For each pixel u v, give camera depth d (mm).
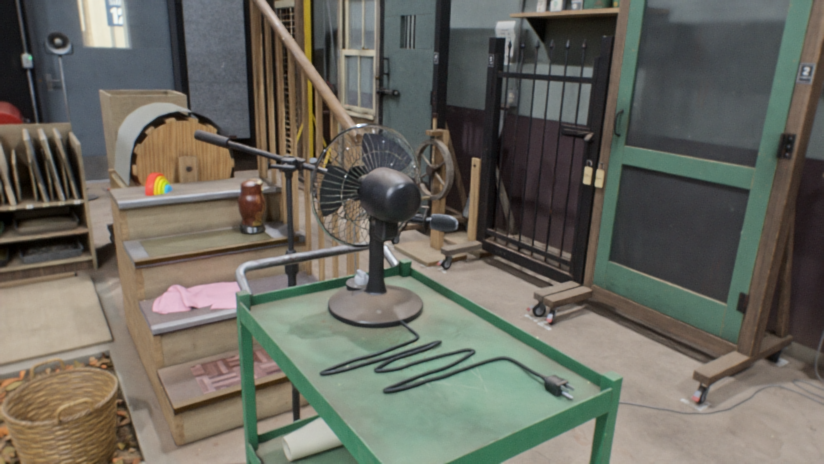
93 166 5967
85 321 2937
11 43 5255
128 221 2549
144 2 5837
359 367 1029
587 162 3128
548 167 4031
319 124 2400
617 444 2166
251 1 2809
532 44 4003
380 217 1129
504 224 4495
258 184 2663
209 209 2737
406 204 1105
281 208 2943
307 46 6010
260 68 2904
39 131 3610
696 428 2278
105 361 2603
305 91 2474
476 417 898
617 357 2803
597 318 3220
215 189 2789
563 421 889
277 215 2941
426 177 4411
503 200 4008
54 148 3842
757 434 2254
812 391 2568
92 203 5171
